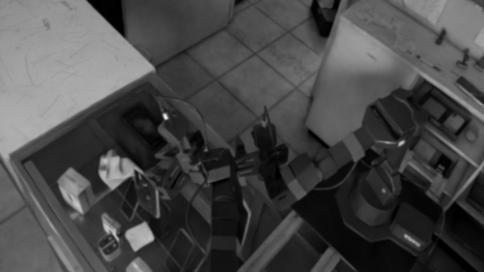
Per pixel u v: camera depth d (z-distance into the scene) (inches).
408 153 53.82
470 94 69.94
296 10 142.51
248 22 132.37
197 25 115.80
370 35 76.57
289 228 42.95
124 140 47.99
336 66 86.19
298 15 140.69
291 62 123.17
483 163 72.45
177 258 55.32
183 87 107.60
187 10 108.61
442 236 87.52
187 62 114.25
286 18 138.09
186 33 113.63
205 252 23.69
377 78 80.12
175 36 110.37
